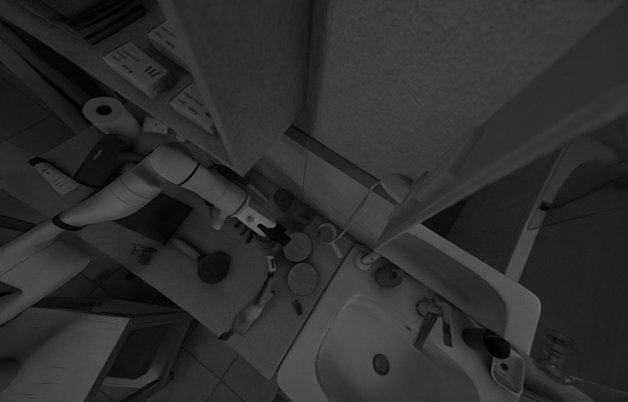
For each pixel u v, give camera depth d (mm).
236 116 370
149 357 1376
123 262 897
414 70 372
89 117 965
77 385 889
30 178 972
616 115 158
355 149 579
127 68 499
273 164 908
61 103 1324
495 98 346
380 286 942
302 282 888
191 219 966
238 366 1567
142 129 1059
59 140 1564
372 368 975
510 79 323
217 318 859
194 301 871
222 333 846
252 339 846
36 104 1410
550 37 284
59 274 569
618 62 187
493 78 331
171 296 871
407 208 423
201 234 949
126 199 564
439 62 348
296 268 903
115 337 933
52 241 581
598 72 198
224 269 893
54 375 895
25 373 895
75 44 540
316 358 870
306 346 853
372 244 949
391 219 481
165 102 518
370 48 385
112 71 529
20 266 546
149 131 1067
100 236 921
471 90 353
